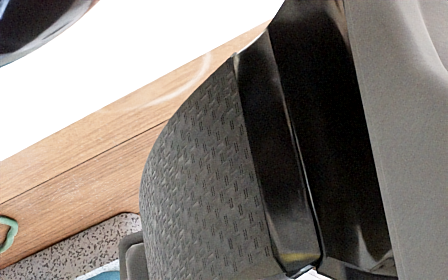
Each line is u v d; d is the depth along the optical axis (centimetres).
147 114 184.3
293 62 11.8
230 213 11.5
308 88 11.6
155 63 18.9
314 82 11.6
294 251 10.8
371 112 9.5
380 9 10.1
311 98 11.5
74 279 211.7
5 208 204.3
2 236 213.0
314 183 11.0
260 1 17.9
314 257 10.7
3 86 18.9
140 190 13.5
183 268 11.9
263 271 11.0
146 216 13.1
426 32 9.9
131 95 179.2
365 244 10.5
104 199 206.0
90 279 220.9
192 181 12.1
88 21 17.8
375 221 10.5
